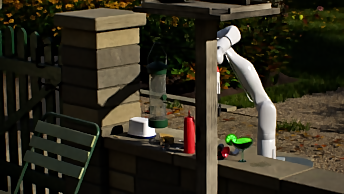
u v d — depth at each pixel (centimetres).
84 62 523.5
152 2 370.2
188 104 832.7
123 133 531.6
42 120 455.3
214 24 373.5
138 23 529.2
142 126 518.5
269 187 448.7
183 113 800.7
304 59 1044.1
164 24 1012.3
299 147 689.0
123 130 535.5
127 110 535.8
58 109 738.1
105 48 519.8
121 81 529.7
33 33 561.7
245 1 357.9
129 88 534.7
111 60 523.0
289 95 858.8
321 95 863.9
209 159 381.2
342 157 661.0
